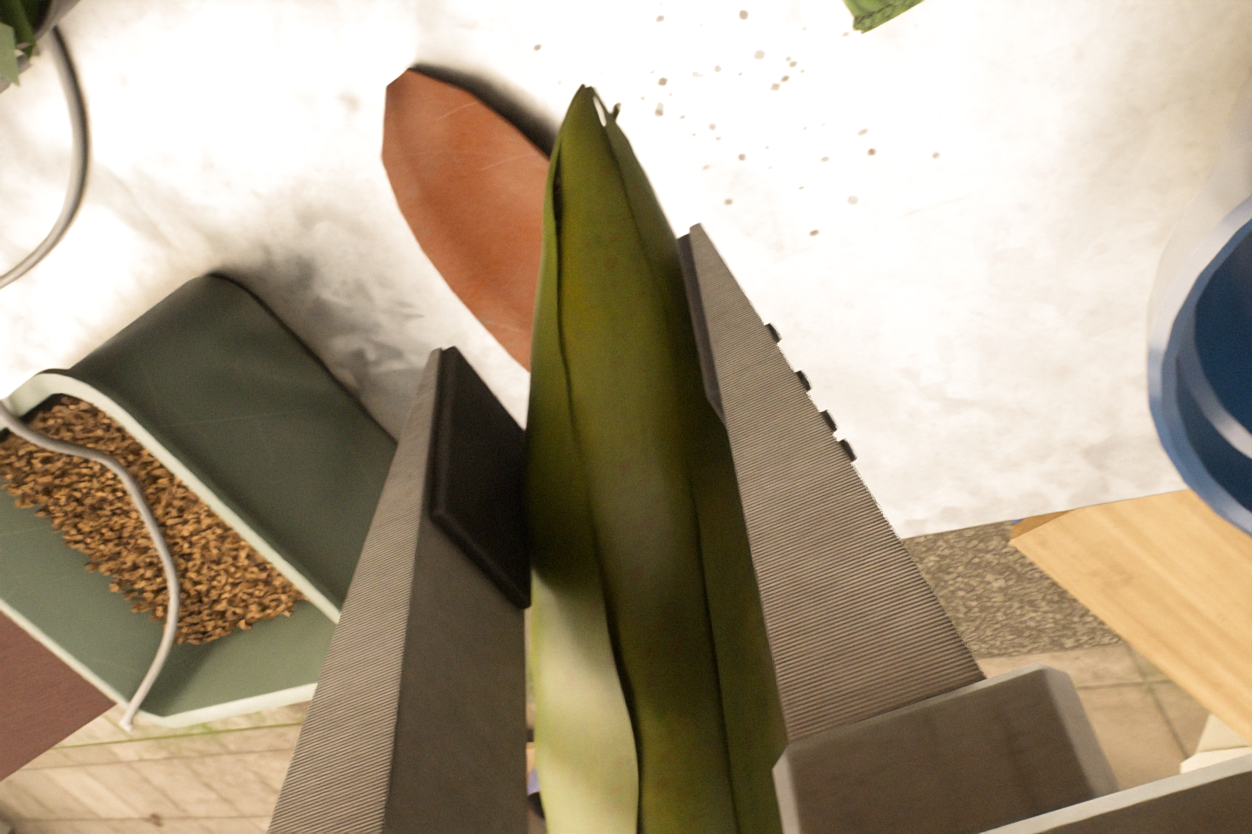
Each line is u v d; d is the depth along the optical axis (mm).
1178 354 268
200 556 596
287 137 447
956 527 461
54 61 457
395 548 124
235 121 451
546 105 395
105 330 580
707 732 135
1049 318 381
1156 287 250
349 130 434
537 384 145
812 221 388
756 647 138
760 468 105
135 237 522
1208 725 1500
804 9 340
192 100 452
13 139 506
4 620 1530
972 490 445
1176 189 336
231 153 464
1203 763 1436
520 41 381
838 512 96
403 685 109
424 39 394
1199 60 310
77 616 636
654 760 135
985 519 453
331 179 454
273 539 471
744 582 138
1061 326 381
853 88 351
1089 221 353
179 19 427
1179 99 319
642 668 135
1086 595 660
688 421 138
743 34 352
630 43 367
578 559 138
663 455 136
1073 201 350
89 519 596
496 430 152
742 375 115
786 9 342
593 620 137
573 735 140
